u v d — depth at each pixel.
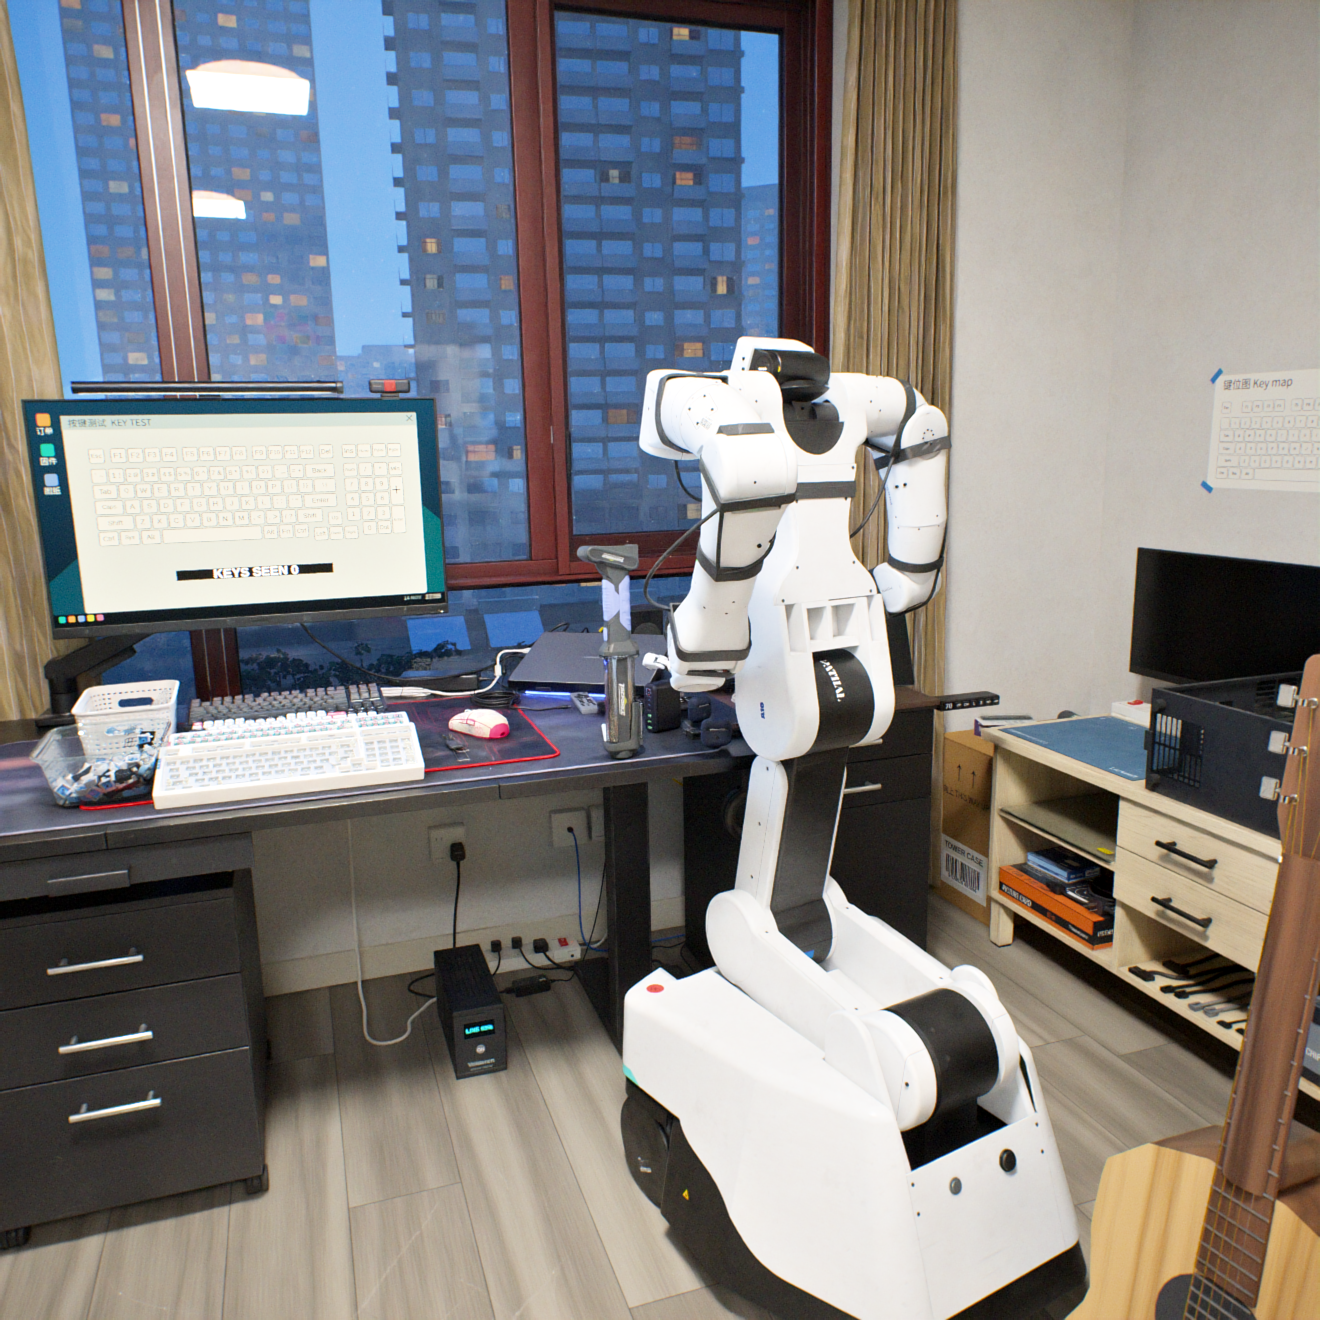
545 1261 1.671
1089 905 2.339
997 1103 1.575
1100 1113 2.007
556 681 2.211
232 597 2.020
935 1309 1.393
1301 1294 0.893
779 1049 1.561
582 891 2.735
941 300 2.668
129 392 1.869
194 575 1.990
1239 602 2.438
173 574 1.980
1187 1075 2.120
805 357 1.591
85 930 1.626
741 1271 1.519
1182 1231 0.987
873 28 2.463
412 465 2.081
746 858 1.754
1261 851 1.849
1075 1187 1.810
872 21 2.463
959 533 2.902
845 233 2.549
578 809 2.669
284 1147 1.961
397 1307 1.588
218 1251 1.708
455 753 1.800
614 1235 1.723
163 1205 1.816
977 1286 1.430
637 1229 1.735
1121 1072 2.135
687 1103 1.619
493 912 2.667
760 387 1.523
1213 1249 0.953
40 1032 1.632
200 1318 1.575
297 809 1.556
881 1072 1.439
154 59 2.172
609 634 1.726
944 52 2.559
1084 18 2.743
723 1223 1.546
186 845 1.523
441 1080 2.159
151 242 2.232
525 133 2.433
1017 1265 1.468
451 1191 1.834
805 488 1.565
